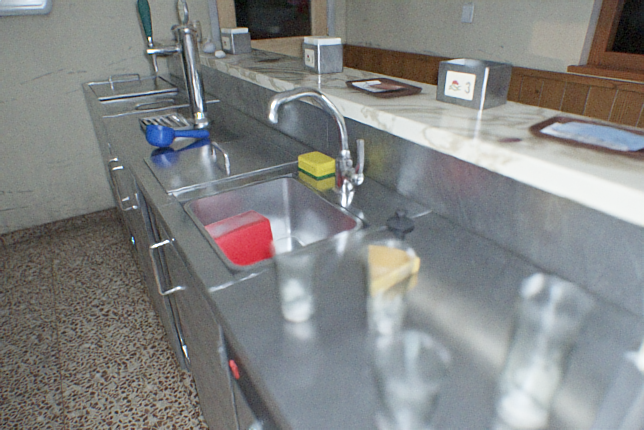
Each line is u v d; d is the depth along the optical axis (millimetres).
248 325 586
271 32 4765
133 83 2329
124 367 1630
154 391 1527
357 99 958
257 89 1500
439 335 562
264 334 570
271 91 1405
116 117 1650
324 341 556
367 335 564
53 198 2517
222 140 1353
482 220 779
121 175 1572
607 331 561
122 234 2561
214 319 671
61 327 1836
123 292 2050
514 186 701
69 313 1918
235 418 768
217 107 1765
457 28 2309
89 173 2573
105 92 2116
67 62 2291
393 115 829
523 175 615
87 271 2216
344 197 952
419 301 625
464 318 590
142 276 2167
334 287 659
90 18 2270
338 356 533
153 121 1503
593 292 631
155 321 1861
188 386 1544
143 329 1817
